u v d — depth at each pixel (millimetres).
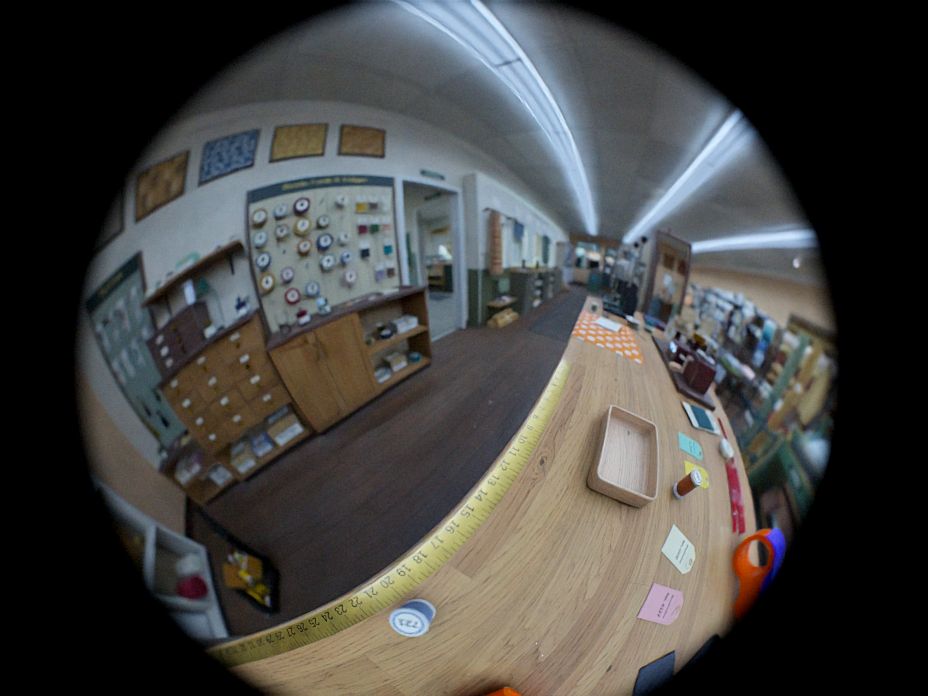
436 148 1157
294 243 809
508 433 1268
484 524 152
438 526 152
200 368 353
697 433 147
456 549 128
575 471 189
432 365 2040
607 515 125
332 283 1198
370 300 1234
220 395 499
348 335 1157
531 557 111
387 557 568
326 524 655
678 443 158
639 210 1762
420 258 3046
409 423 1380
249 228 458
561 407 289
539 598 65
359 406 1407
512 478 197
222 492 422
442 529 148
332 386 1164
